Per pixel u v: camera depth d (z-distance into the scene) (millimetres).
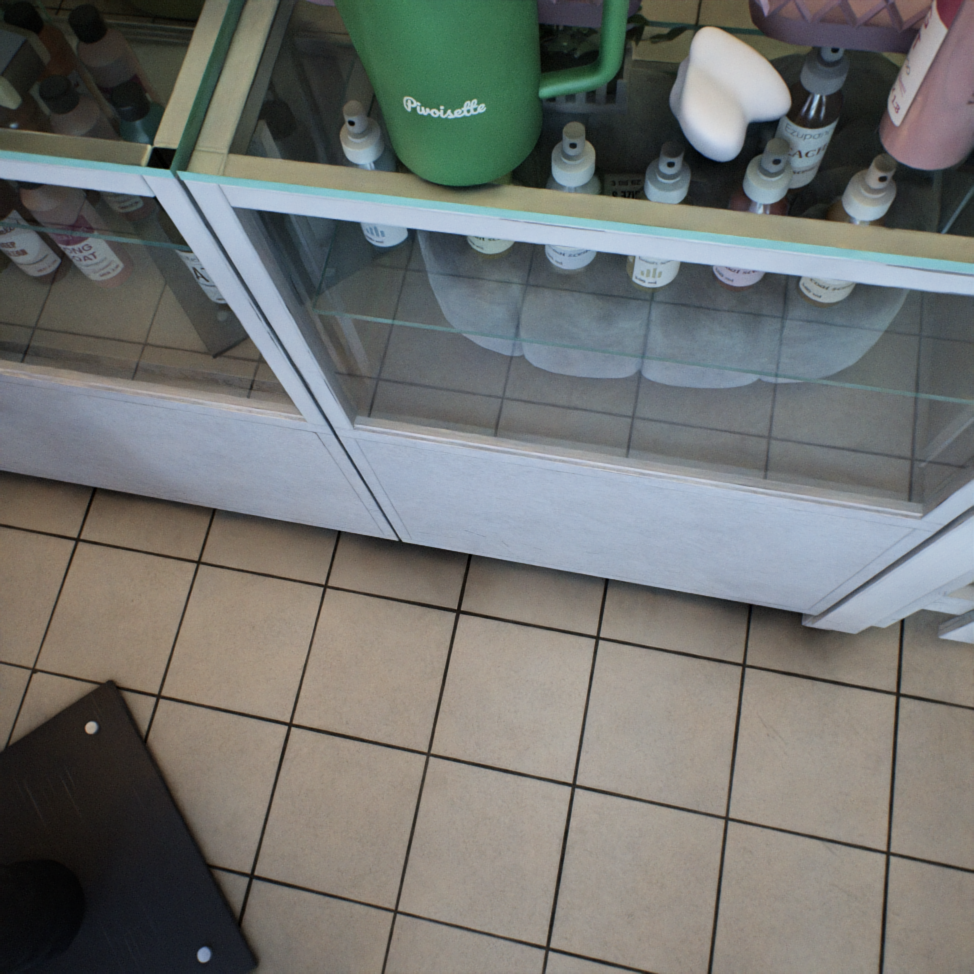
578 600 1328
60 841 1279
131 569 1412
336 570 1379
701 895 1189
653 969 1167
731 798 1223
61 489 1467
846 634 1275
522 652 1312
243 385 891
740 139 469
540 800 1246
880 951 1149
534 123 482
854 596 1049
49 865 1236
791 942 1162
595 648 1303
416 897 1222
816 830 1200
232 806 1283
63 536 1441
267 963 1214
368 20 415
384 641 1337
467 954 1194
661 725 1261
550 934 1192
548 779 1253
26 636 1394
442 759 1276
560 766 1257
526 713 1284
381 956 1203
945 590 999
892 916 1160
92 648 1377
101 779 1301
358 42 450
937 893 1163
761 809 1215
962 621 1129
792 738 1239
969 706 1230
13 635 1396
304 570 1384
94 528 1440
